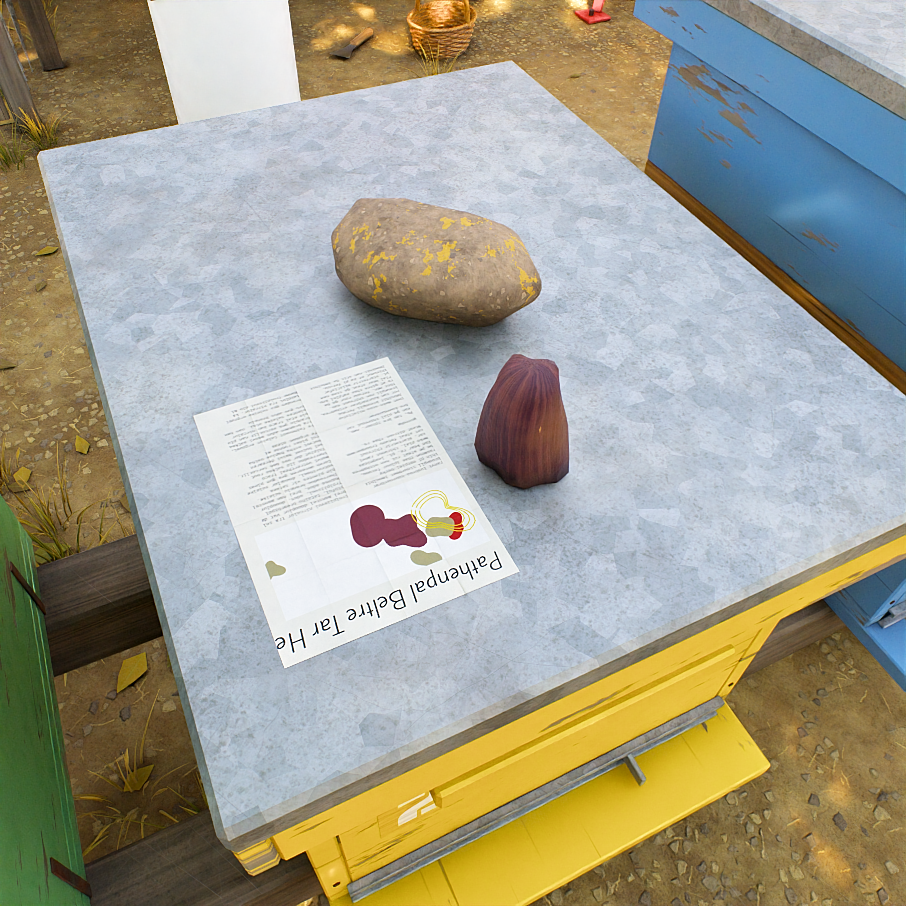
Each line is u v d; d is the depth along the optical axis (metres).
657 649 0.399
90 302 0.539
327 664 0.371
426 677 0.368
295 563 0.407
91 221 0.601
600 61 2.463
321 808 0.346
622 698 0.543
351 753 0.345
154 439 0.460
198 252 0.579
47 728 0.724
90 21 2.577
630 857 0.981
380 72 2.381
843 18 0.652
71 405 1.461
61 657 0.884
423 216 0.513
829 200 0.702
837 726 1.096
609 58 2.478
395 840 0.612
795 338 0.530
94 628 0.873
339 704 0.359
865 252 0.685
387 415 0.476
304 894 0.745
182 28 1.674
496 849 0.688
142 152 0.668
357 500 0.434
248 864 0.360
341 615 0.388
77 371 1.519
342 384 0.492
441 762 0.379
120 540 0.914
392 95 0.745
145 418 0.471
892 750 1.076
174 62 1.750
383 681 0.366
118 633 0.899
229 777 0.337
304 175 0.650
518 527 0.425
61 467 1.365
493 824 0.680
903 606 0.820
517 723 0.389
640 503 0.437
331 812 0.360
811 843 0.997
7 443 1.398
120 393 0.484
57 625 0.846
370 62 2.424
